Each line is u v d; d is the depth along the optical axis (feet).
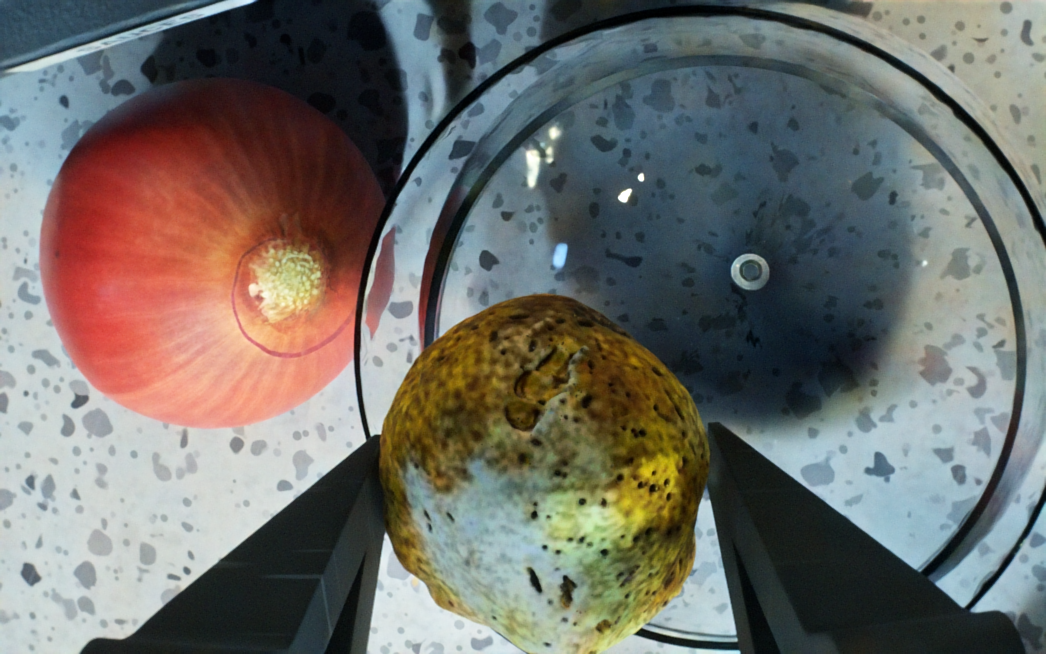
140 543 1.247
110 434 1.238
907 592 0.593
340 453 1.197
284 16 1.154
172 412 1.004
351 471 0.709
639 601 0.695
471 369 0.666
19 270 1.233
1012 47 1.048
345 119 1.156
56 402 1.244
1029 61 1.047
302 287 0.935
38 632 1.283
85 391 1.237
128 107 1.003
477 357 0.670
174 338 0.953
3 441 1.261
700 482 0.694
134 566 1.252
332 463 1.200
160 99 0.995
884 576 0.605
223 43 1.167
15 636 1.289
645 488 0.663
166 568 1.246
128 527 1.247
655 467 0.664
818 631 0.568
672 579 0.716
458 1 1.125
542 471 0.649
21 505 1.267
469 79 1.132
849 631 0.538
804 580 0.607
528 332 0.676
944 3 1.054
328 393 1.192
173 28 1.174
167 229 0.941
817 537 0.637
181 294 0.941
